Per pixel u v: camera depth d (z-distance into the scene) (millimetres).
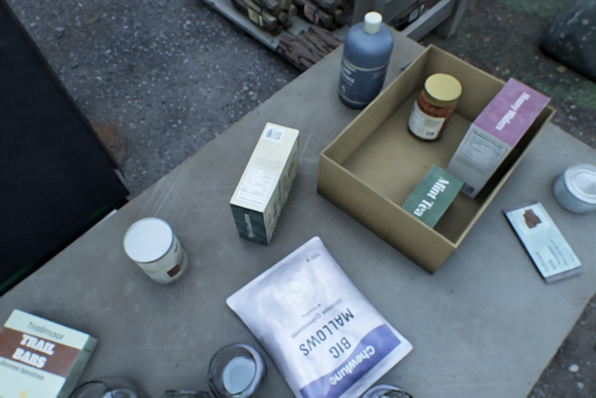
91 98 2204
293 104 932
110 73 2293
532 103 705
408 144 873
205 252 764
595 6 2032
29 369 631
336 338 644
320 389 624
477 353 679
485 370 667
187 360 675
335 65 990
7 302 720
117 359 676
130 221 794
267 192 674
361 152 864
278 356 644
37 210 909
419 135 860
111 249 767
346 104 932
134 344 687
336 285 689
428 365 671
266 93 2215
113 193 1061
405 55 1005
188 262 752
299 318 654
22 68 698
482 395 650
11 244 922
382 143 875
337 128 900
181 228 787
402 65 990
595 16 2050
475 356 677
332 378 626
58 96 773
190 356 678
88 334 694
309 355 634
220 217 798
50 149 856
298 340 641
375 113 809
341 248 767
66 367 632
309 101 936
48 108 780
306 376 626
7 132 759
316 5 2237
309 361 633
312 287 684
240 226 731
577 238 776
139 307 716
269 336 654
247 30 2324
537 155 866
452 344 686
